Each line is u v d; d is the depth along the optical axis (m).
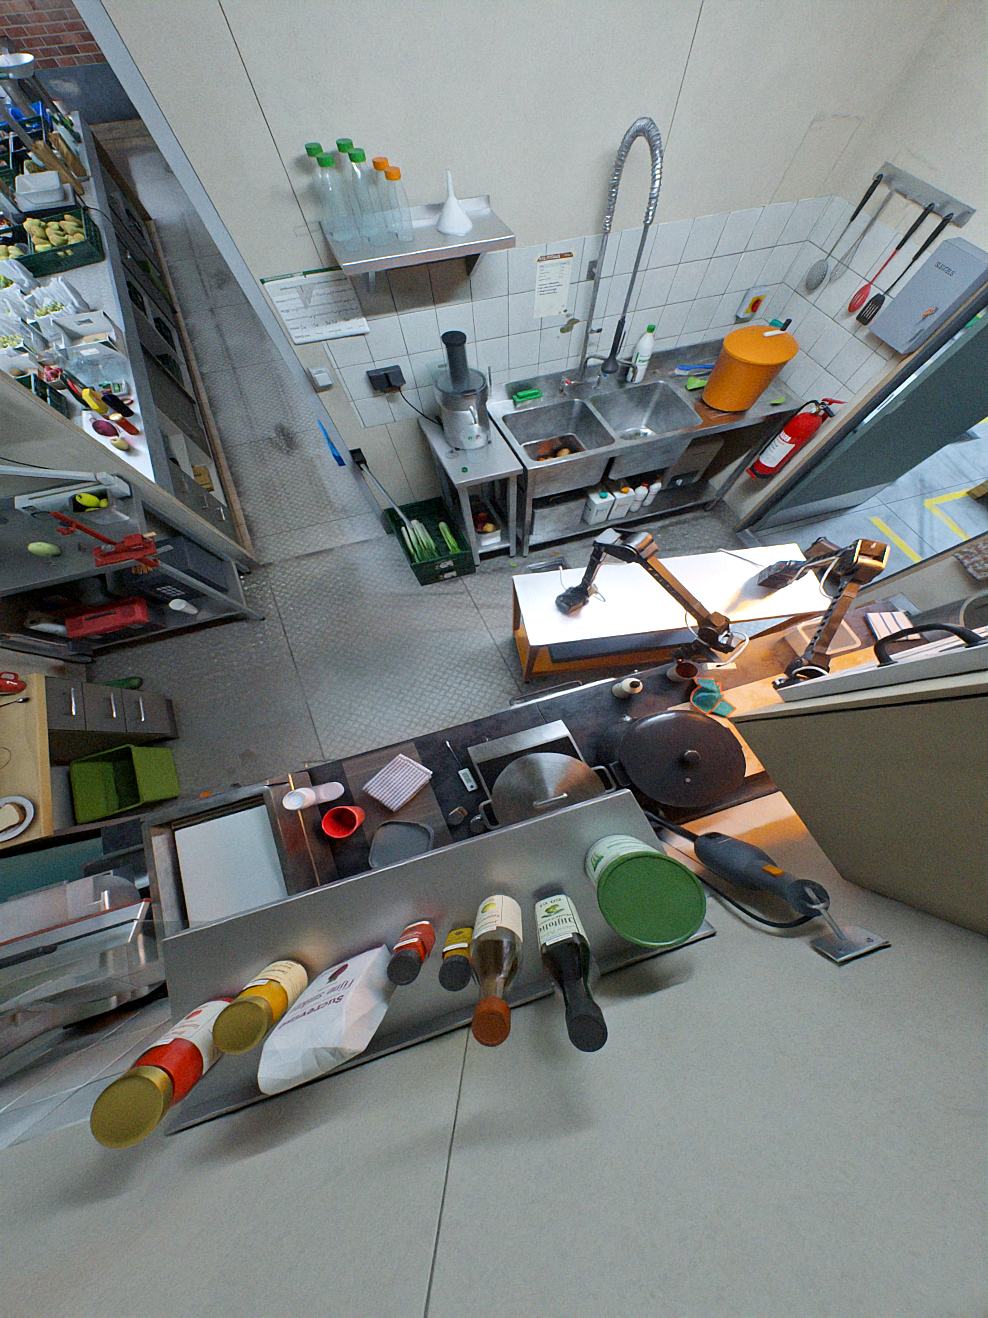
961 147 1.190
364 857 1.157
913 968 0.404
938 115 1.202
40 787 1.416
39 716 1.519
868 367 1.629
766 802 1.047
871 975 0.411
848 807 0.507
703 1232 0.254
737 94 1.161
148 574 2.035
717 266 1.618
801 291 1.723
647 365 1.972
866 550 1.035
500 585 2.561
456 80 0.993
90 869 1.079
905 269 1.384
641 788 0.932
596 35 0.989
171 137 0.955
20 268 2.526
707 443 2.273
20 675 2.013
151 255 3.704
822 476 2.157
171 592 2.181
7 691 1.508
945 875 0.420
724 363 1.710
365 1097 0.451
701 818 1.076
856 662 1.369
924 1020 0.348
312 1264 0.302
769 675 1.356
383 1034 0.535
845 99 1.240
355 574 2.600
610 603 1.521
